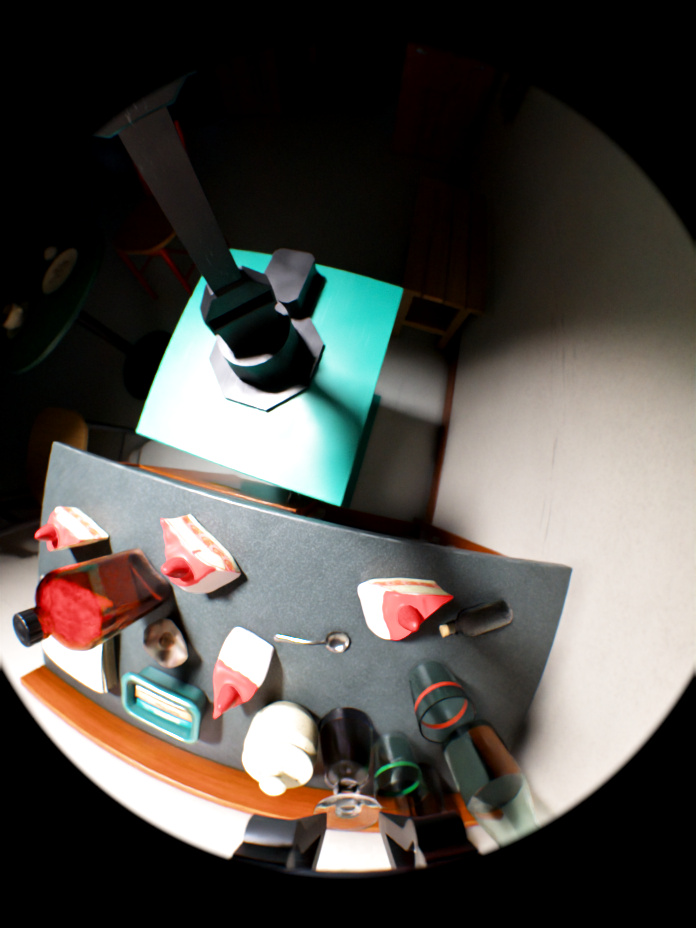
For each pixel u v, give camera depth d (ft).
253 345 1.291
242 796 0.847
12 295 1.857
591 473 1.285
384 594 0.969
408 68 2.851
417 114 3.879
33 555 2.144
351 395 1.556
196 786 0.811
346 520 3.820
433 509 3.866
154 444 4.148
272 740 0.803
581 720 0.814
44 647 0.911
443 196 3.160
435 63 2.533
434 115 3.805
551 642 1.133
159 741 0.985
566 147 1.369
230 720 1.048
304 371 1.531
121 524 1.129
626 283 1.053
